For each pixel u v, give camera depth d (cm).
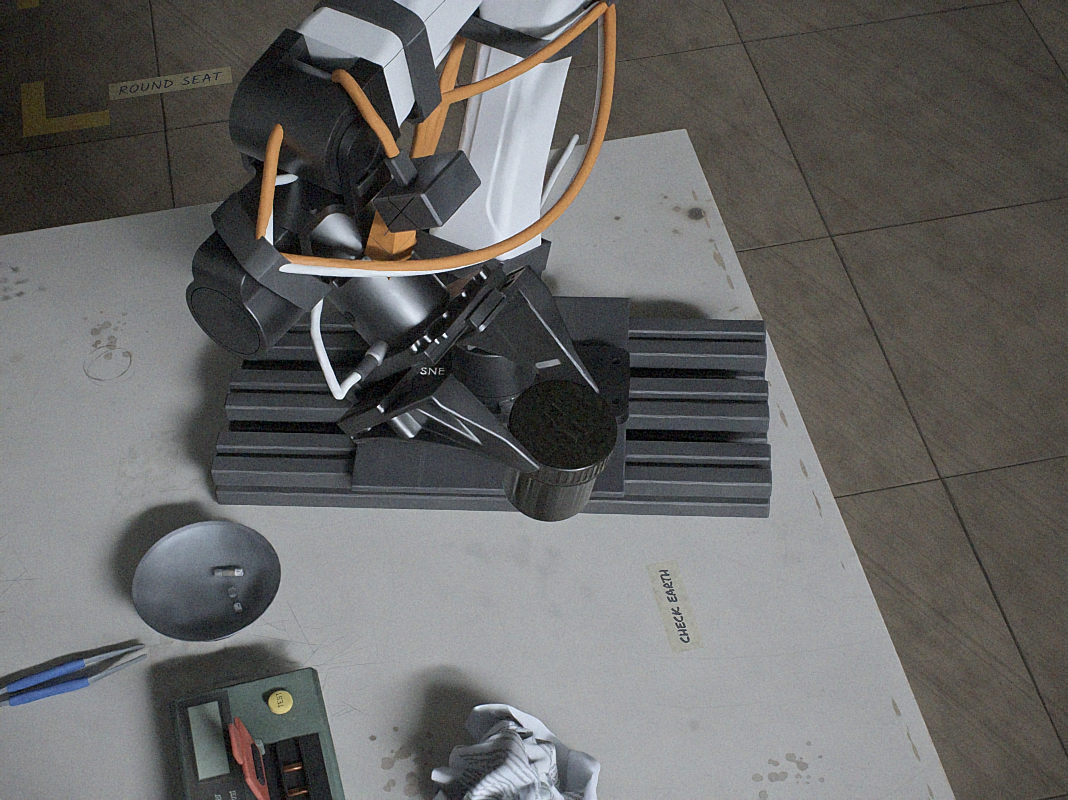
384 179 105.6
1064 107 282.6
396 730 126.7
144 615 130.2
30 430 145.4
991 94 285.0
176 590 133.4
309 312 147.3
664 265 155.6
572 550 136.3
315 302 106.1
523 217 126.7
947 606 223.0
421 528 138.0
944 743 210.7
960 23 296.7
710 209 159.9
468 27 120.6
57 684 128.9
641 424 139.9
